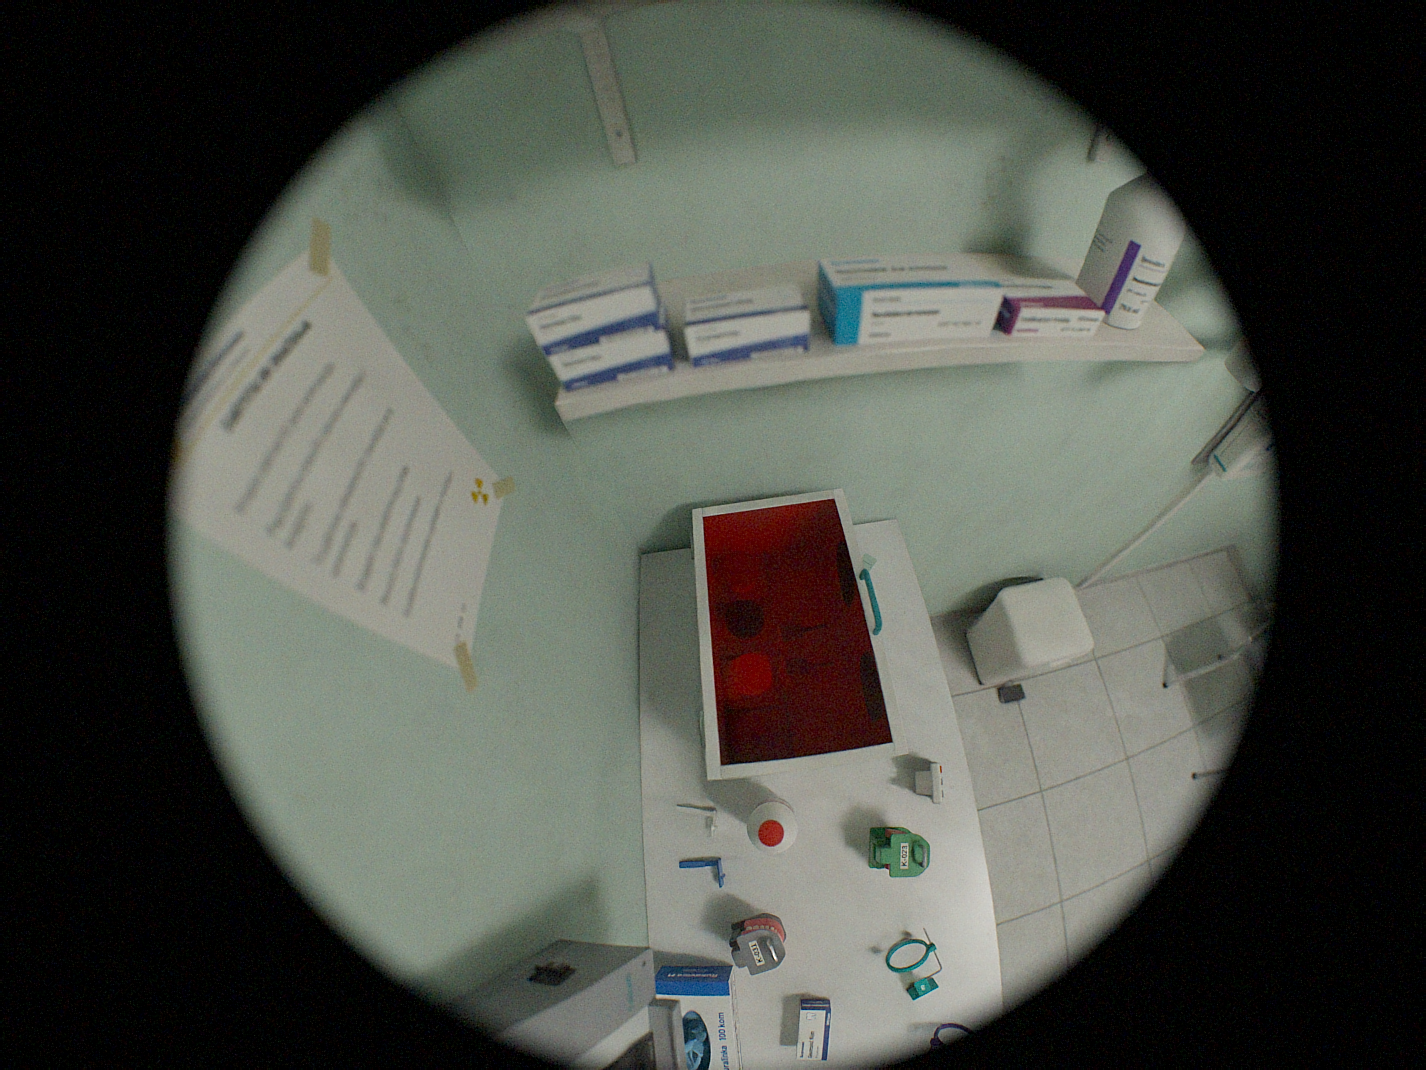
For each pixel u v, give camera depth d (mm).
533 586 474
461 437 366
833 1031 431
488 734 339
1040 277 382
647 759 726
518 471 472
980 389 616
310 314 193
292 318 179
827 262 328
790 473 774
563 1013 204
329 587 207
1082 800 1173
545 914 334
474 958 224
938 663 745
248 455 156
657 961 530
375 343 255
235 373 144
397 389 281
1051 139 289
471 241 370
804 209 385
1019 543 1123
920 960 438
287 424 182
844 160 339
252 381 156
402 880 197
